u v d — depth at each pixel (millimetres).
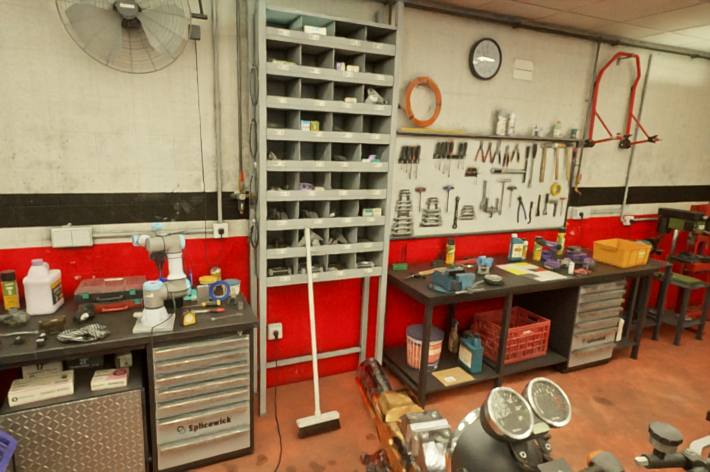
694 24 3540
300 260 3161
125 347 2162
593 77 3907
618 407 3253
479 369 3311
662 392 3484
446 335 3879
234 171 2844
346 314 3430
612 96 4117
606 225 4480
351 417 2989
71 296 2614
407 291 3124
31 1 2258
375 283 3480
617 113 4193
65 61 2364
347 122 3023
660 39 4044
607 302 3615
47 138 2403
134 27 2356
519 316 3871
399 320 3657
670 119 4527
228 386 2429
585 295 3525
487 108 3563
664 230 4508
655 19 3430
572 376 3652
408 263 3570
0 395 2577
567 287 3574
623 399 3359
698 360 4044
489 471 820
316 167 2755
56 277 2395
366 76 2763
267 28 2462
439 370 3330
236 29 2671
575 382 3563
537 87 3729
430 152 3403
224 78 2702
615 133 4242
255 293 3038
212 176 2795
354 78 2733
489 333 3514
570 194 4122
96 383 2189
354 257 3037
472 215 3710
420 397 3037
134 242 2356
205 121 2709
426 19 3174
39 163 2413
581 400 3317
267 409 3037
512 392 812
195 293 2735
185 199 2758
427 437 2001
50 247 2517
